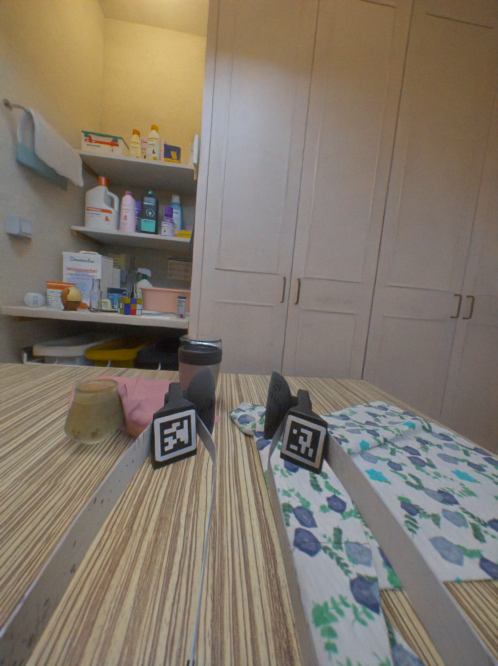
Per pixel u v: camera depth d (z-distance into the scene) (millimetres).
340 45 880
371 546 258
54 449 373
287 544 57
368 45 888
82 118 1284
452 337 1040
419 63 907
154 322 947
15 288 971
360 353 1013
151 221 1319
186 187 1467
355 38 882
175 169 1270
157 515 277
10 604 189
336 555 236
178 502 297
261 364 982
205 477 342
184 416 105
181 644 176
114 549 236
